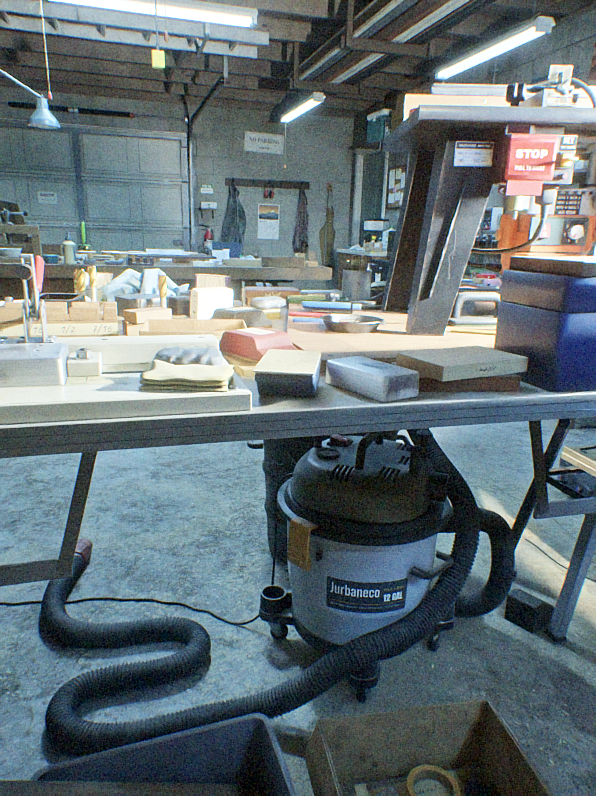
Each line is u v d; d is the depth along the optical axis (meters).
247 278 3.559
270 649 1.651
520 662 1.634
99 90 7.033
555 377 0.754
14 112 6.809
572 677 1.587
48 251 3.683
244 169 7.638
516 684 1.555
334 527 1.391
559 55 4.270
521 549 2.213
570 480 2.673
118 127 7.127
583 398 0.755
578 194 1.117
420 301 1.018
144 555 2.100
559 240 1.132
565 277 0.724
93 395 0.614
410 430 1.765
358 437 1.660
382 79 6.315
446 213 0.989
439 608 1.465
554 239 1.131
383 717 1.228
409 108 1.158
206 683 1.525
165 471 2.819
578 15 4.099
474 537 1.516
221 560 2.080
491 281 4.164
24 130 6.860
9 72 6.434
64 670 1.560
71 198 7.167
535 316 0.776
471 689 1.532
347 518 1.396
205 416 0.625
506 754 1.198
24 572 1.140
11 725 1.392
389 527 1.378
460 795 1.198
